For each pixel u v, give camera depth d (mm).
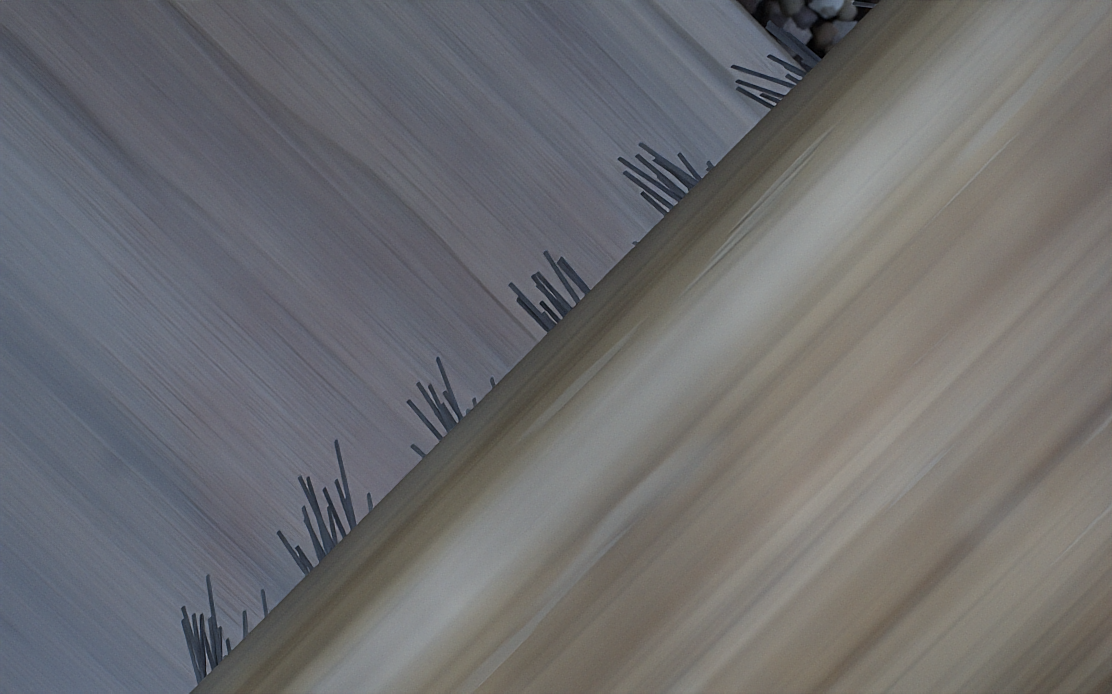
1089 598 115
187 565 398
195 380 394
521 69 391
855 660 114
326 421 397
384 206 392
